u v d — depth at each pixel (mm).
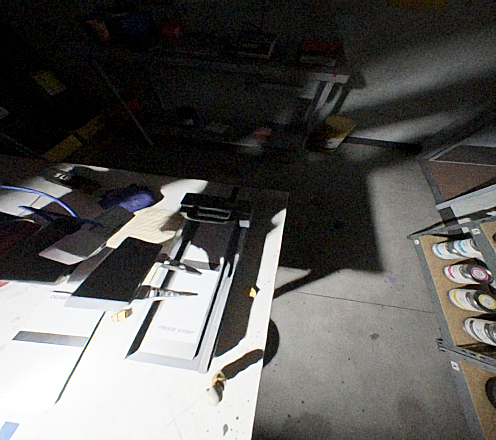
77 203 451
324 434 803
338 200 1564
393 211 1522
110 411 257
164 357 263
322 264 1238
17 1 1259
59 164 523
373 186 1677
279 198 488
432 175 1797
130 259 233
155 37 1170
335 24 1139
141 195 451
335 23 1135
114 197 439
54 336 298
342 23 1130
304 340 993
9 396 257
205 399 267
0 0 1268
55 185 479
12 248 162
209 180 1629
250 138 1698
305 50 963
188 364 260
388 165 1854
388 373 930
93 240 152
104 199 442
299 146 1541
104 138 1899
